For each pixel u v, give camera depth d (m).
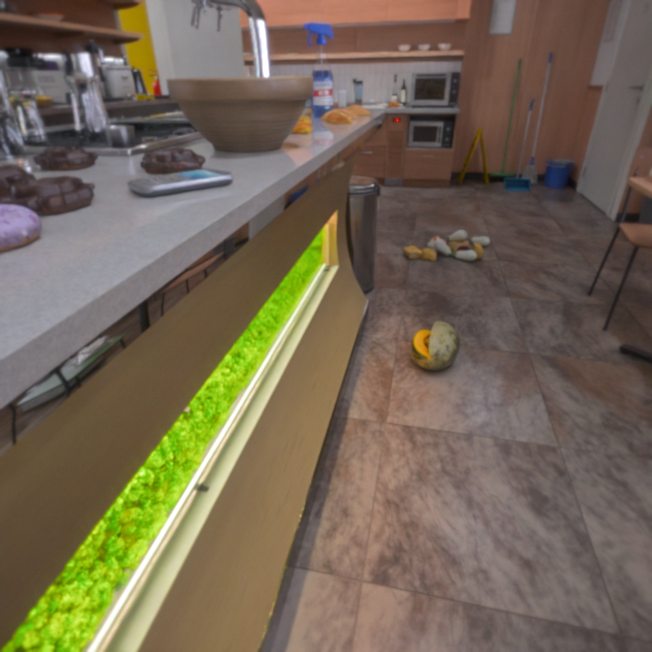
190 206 0.491
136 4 3.610
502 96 4.963
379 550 1.185
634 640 0.991
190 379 0.731
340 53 5.112
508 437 1.549
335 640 0.996
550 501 1.314
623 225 2.221
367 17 4.606
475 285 2.680
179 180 0.552
